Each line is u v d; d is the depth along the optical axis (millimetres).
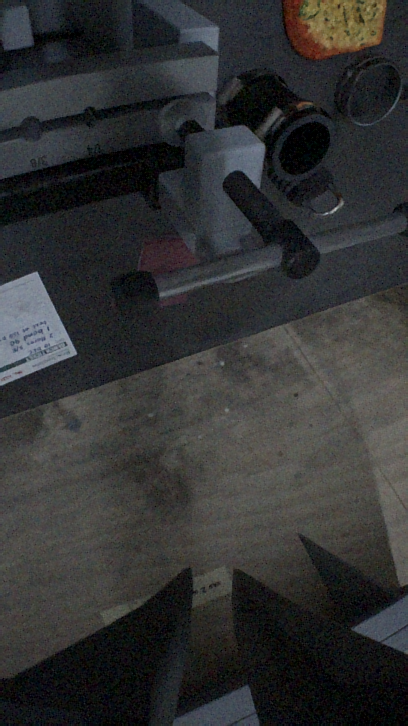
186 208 236
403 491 579
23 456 591
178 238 509
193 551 530
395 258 738
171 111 236
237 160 206
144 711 62
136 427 624
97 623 477
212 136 208
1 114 221
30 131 248
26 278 469
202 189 212
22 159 245
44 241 447
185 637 114
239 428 629
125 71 231
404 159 567
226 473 590
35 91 220
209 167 203
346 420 640
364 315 757
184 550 530
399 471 596
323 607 494
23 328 519
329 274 694
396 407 655
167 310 603
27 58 305
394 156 555
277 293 675
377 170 563
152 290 163
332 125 362
